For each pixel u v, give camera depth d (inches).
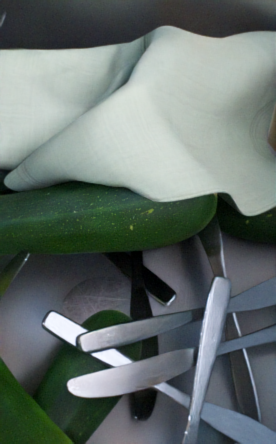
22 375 29.78
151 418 29.38
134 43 30.03
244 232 30.28
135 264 30.83
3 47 32.75
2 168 29.21
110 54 30.77
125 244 26.87
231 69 28.82
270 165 30.62
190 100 28.46
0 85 28.65
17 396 26.44
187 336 30.30
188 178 26.29
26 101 28.51
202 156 29.13
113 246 26.98
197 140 29.10
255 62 29.12
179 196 26.14
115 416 29.38
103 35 31.75
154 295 30.59
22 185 28.20
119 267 30.93
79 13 30.84
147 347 29.82
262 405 29.57
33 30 31.80
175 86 27.73
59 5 30.56
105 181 26.40
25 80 28.88
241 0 29.64
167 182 26.13
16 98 28.54
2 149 28.59
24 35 32.08
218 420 28.35
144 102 26.72
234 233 30.47
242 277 31.01
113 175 26.23
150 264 31.12
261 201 29.06
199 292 30.81
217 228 29.87
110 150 26.30
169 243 26.99
